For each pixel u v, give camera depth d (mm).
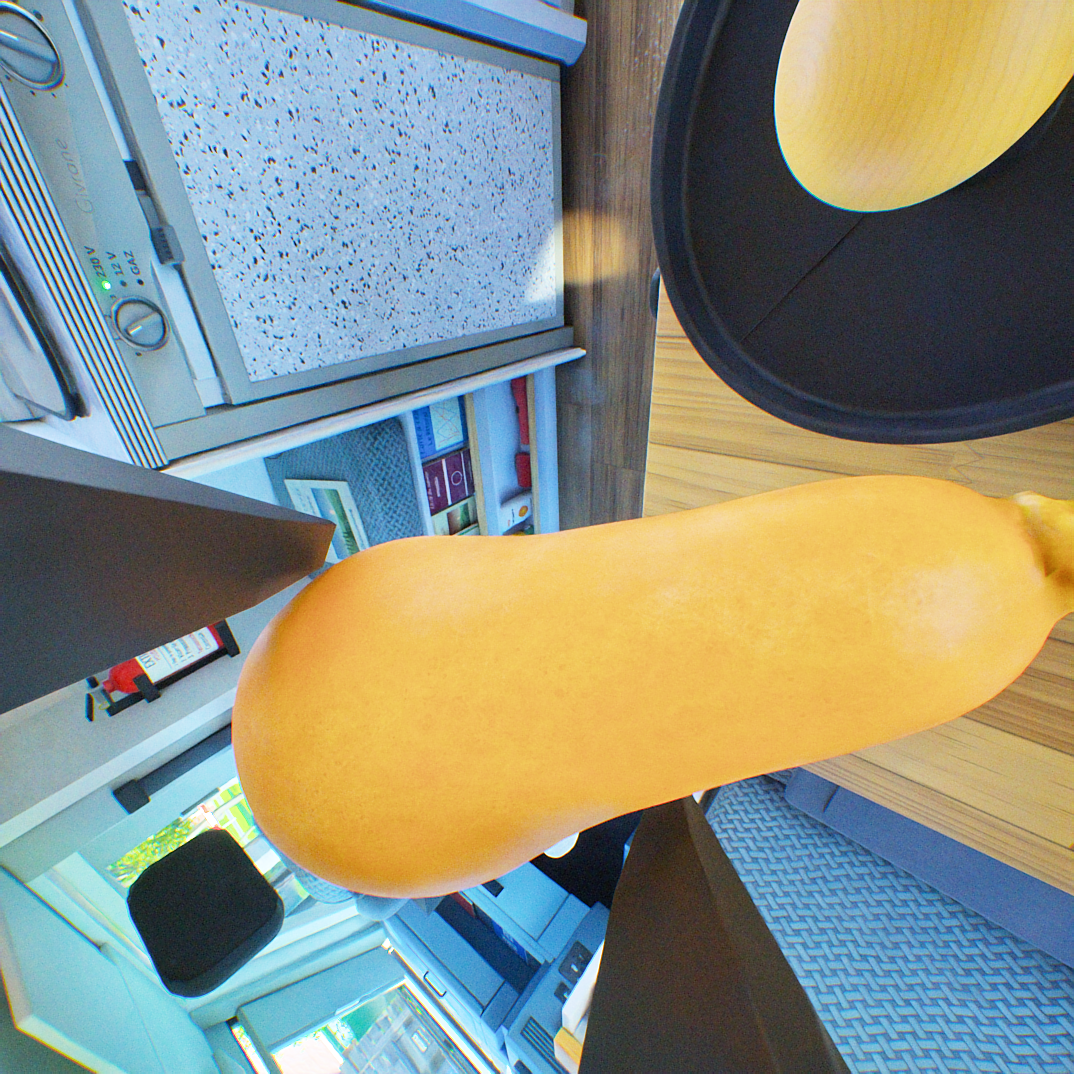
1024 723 187
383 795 67
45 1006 711
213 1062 1283
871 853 595
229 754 1260
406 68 690
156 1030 1057
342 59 630
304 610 78
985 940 518
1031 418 103
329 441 998
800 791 566
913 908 548
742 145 121
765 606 51
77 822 950
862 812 519
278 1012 1493
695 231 136
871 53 54
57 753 985
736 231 130
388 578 76
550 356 1081
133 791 992
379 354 793
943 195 105
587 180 980
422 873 73
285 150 614
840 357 128
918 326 116
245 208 602
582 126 942
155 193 538
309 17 590
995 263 104
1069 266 99
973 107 53
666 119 119
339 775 67
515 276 956
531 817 68
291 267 659
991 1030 465
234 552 75
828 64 57
